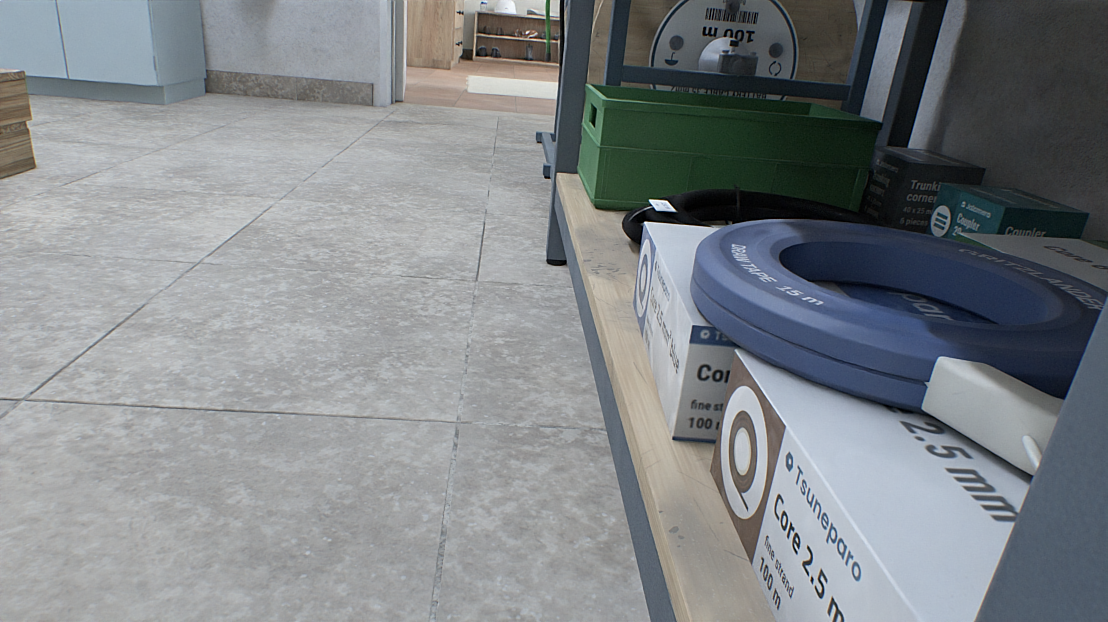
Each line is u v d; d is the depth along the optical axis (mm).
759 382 354
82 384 777
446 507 636
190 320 951
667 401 470
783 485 315
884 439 312
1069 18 962
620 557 595
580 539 611
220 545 568
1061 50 973
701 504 390
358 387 822
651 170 982
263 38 3055
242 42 3057
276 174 1783
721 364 428
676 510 383
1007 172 1062
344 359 884
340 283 1124
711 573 340
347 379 838
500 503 648
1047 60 997
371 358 893
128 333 900
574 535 615
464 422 774
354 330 966
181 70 2795
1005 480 289
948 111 1213
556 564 580
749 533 352
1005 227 802
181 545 565
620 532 624
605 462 723
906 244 496
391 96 3289
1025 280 438
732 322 388
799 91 1340
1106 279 541
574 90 1178
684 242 582
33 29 2525
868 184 1103
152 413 736
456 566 569
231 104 2851
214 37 3045
